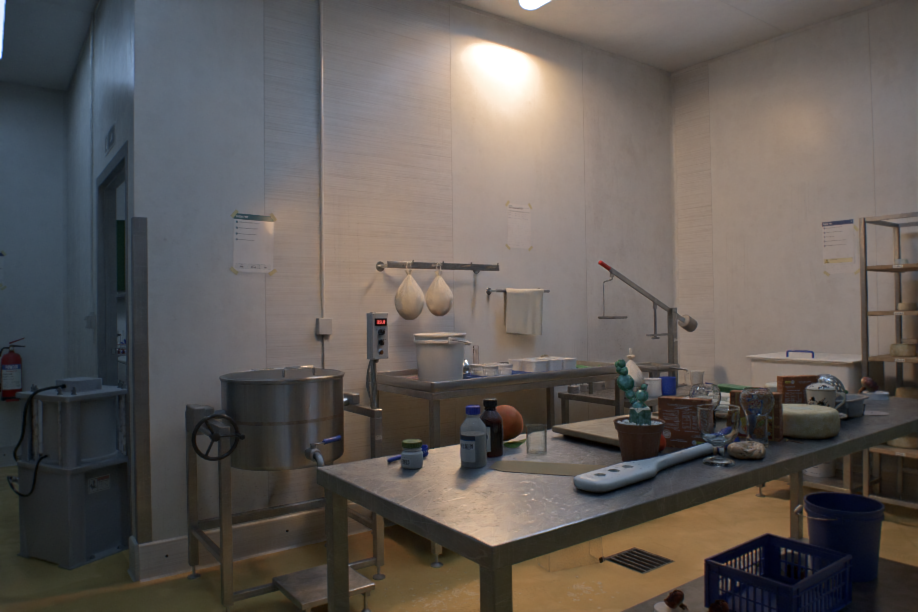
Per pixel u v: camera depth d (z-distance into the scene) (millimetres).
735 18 4419
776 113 4736
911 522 3636
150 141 3086
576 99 4793
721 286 5112
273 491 3414
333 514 1512
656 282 5304
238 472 3308
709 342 5200
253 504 3350
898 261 3689
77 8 4103
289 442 2792
